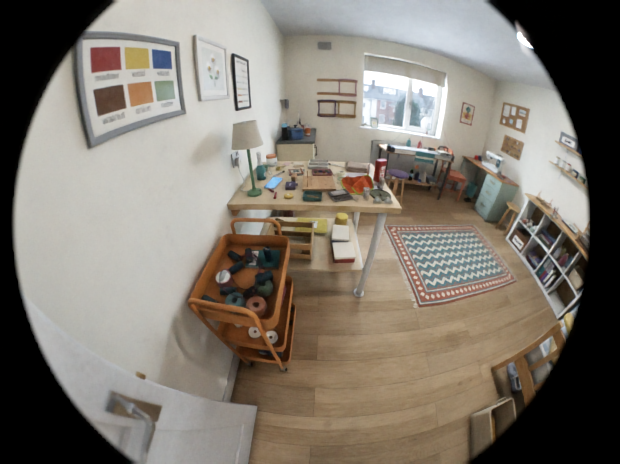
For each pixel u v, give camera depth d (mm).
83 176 223
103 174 279
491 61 1079
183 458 183
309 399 840
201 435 294
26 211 90
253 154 1364
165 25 295
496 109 1852
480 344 888
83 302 212
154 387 212
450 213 2366
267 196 1023
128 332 326
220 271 725
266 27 1208
